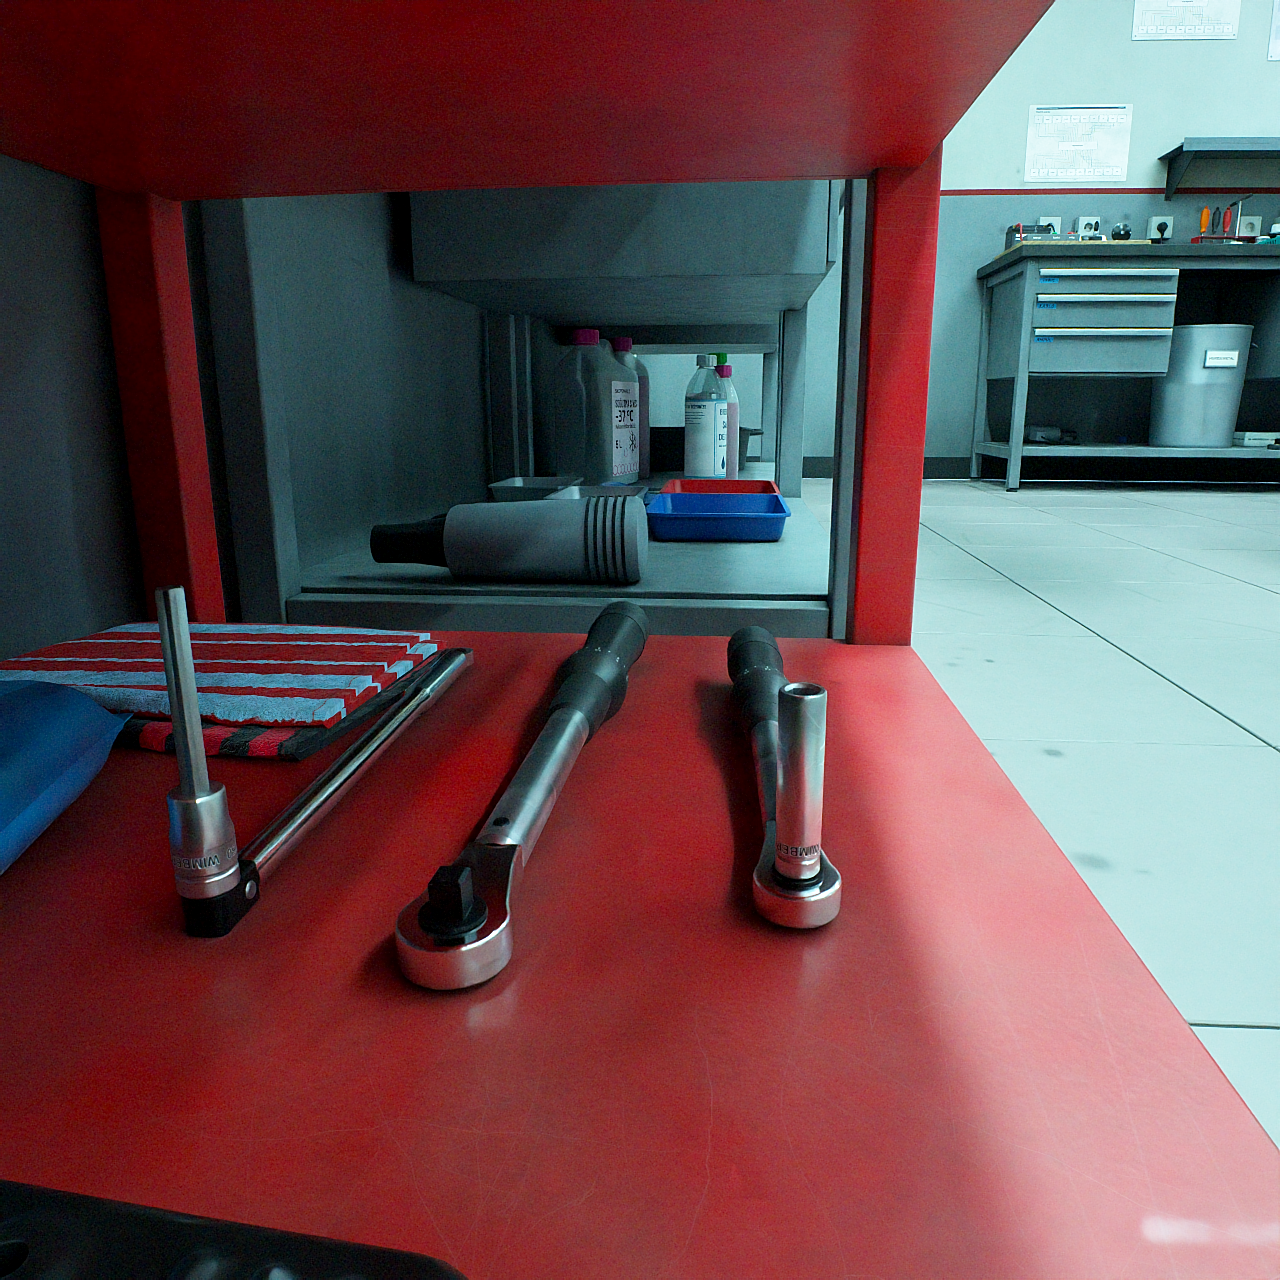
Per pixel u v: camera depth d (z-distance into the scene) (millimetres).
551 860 329
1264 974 538
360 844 341
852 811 368
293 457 929
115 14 325
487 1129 205
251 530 785
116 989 255
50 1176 191
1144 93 3713
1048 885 309
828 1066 225
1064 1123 205
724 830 352
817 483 3964
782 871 284
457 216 1141
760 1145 201
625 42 360
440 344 1391
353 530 1084
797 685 277
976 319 3992
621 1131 205
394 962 268
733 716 446
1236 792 795
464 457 1531
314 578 873
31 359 572
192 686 266
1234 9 3602
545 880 315
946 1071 223
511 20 338
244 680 491
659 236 1124
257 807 373
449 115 450
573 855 333
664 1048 232
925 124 466
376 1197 187
